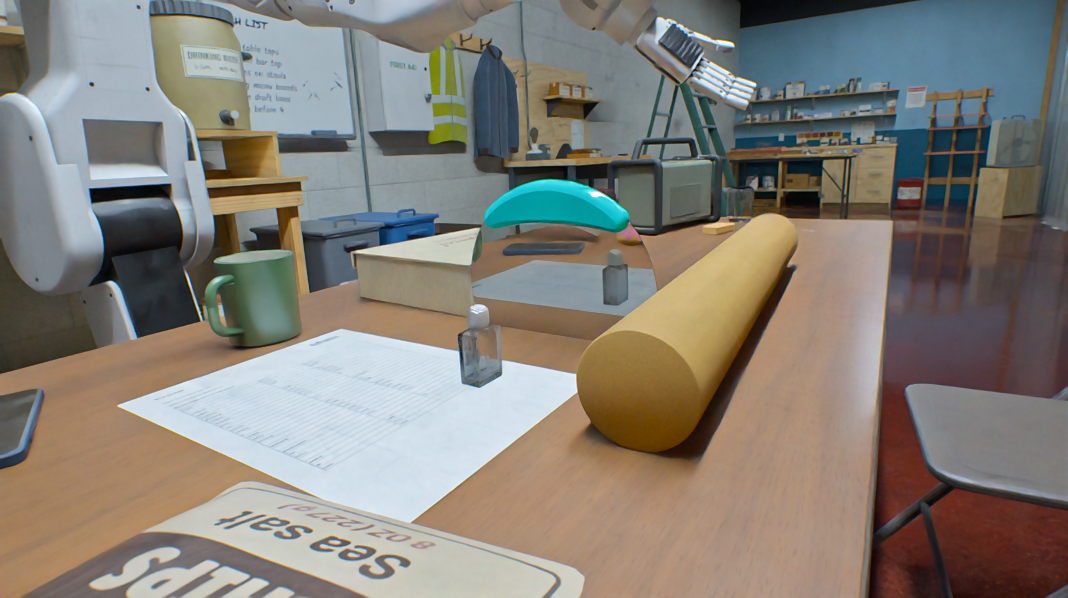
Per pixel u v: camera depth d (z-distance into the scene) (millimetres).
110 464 384
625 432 371
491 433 401
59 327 1975
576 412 429
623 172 1335
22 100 694
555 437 393
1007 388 2108
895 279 3825
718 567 264
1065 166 7071
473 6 769
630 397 363
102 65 745
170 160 851
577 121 4819
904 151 7963
